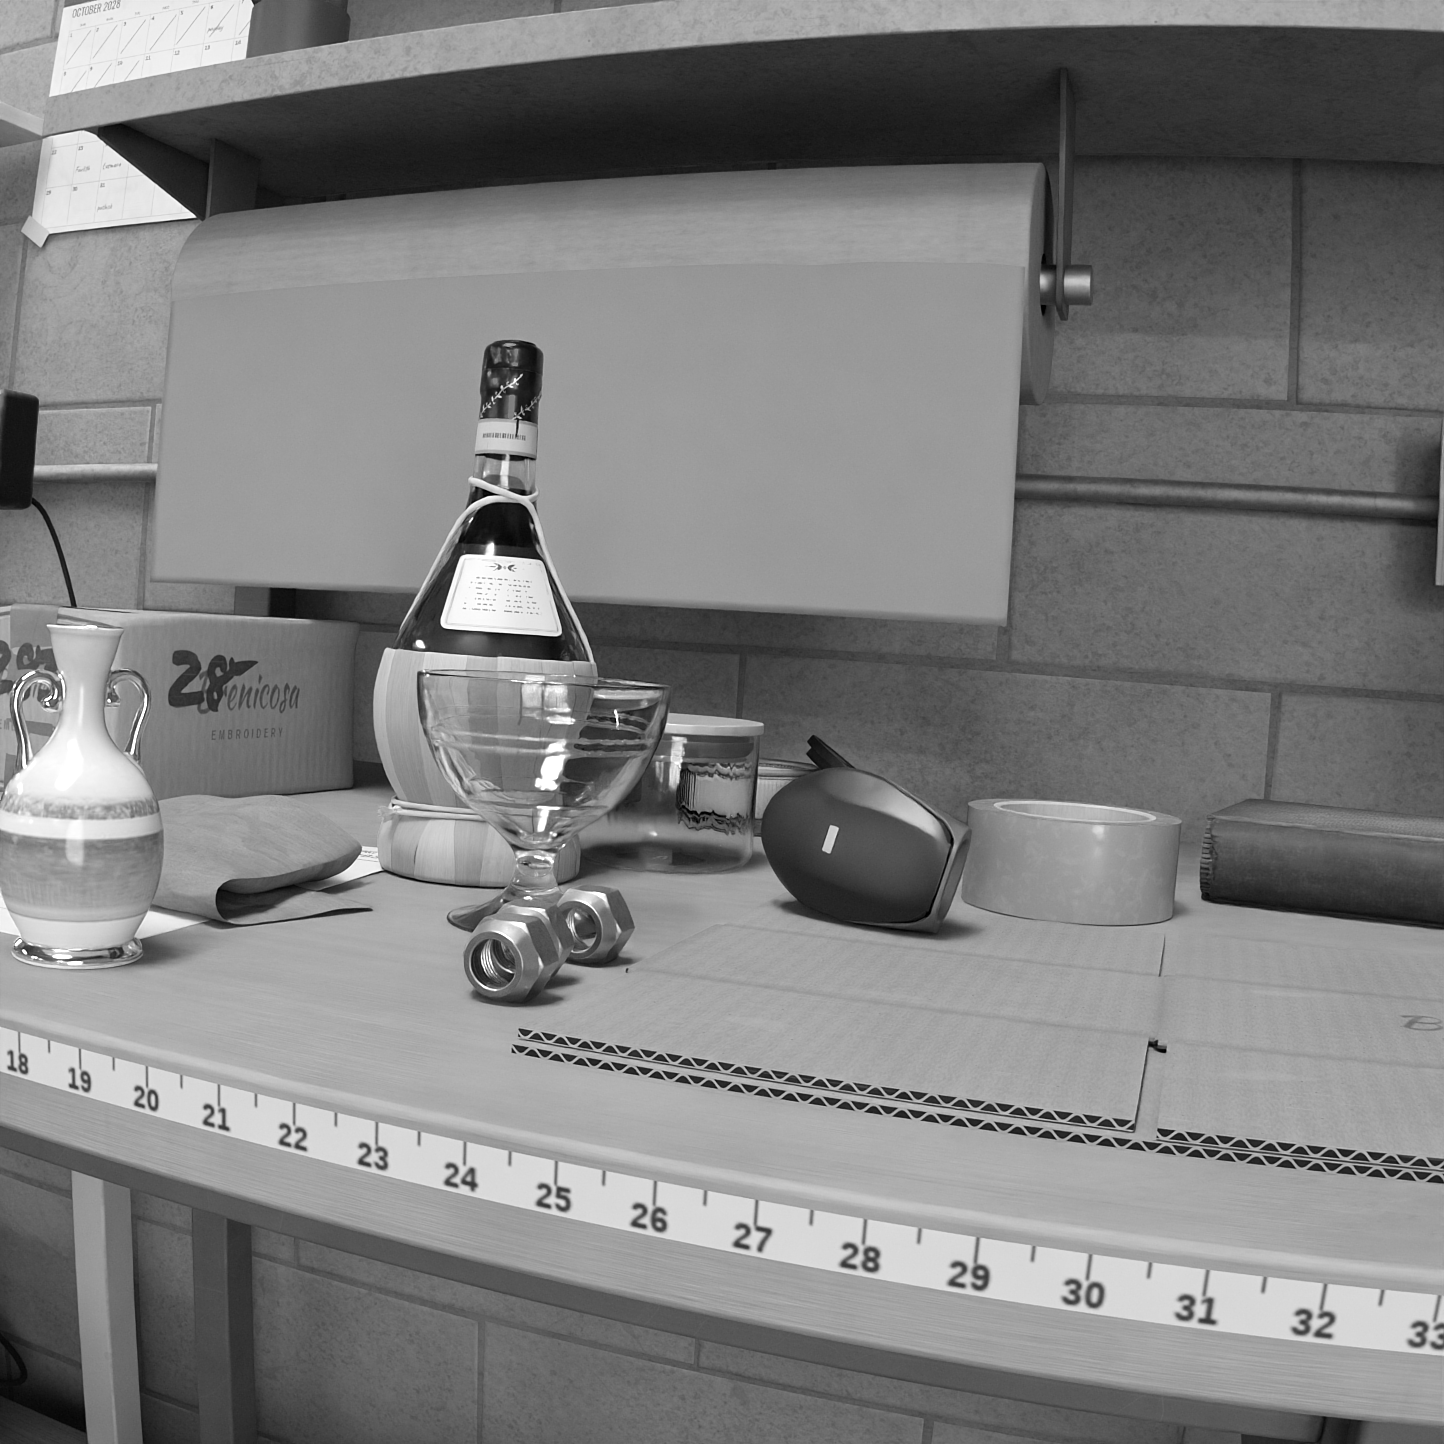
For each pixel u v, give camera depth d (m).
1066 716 1.052
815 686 1.116
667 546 0.869
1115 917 0.665
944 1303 0.308
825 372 0.834
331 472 0.949
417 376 0.925
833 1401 1.126
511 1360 1.224
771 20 0.782
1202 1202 0.315
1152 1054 0.430
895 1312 0.312
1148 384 1.023
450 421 0.917
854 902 0.587
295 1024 0.420
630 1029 0.417
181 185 1.070
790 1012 0.448
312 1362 1.299
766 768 0.991
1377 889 0.694
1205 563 1.015
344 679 1.008
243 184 1.073
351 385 0.942
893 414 0.821
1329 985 0.517
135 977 0.455
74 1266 1.401
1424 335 0.954
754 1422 1.149
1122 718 1.038
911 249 0.814
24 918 0.454
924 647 1.086
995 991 0.490
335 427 0.947
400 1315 1.262
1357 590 0.978
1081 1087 0.380
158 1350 1.365
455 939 0.555
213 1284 1.205
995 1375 0.361
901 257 0.817
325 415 0.950
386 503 0.935
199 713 0.878
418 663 0.666
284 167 1.108
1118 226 1.026
